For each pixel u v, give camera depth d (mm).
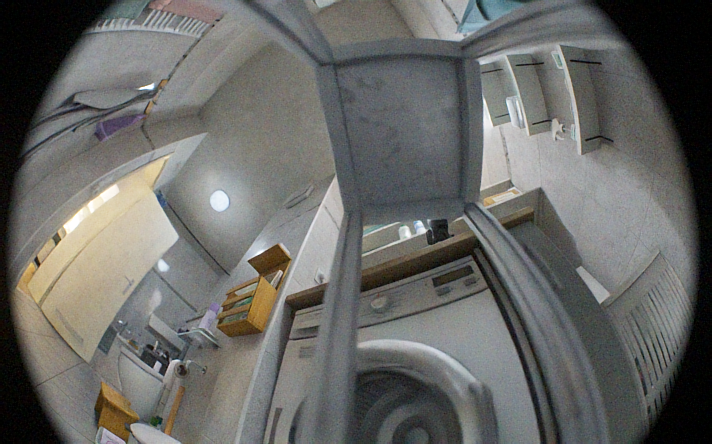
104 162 552
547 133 511
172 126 1193
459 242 491
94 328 651
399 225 1384
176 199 2226
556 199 650
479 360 291
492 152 1159
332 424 131
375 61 266
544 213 806
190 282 2590
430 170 398
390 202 454
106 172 584
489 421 154
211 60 855
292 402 356
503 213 892
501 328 308
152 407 524
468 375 258
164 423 394
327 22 1009
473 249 497
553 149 524
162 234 1736
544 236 357
